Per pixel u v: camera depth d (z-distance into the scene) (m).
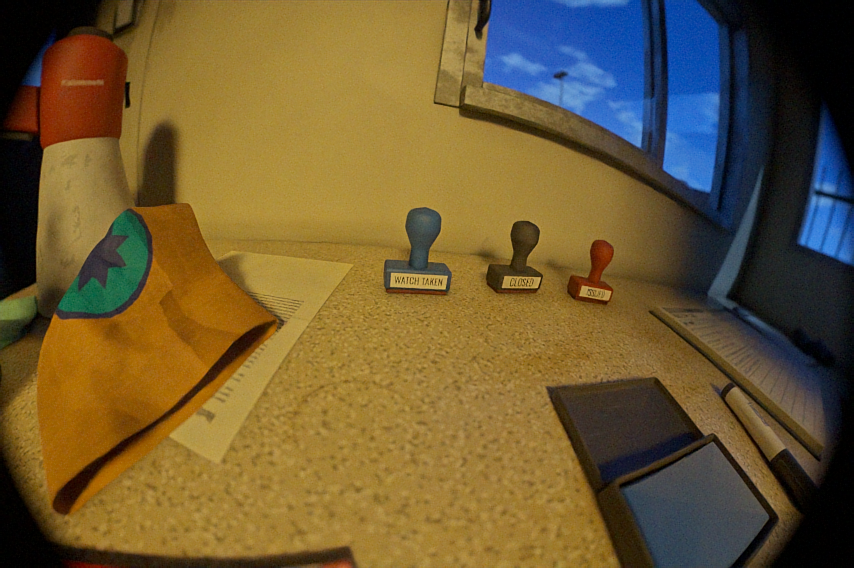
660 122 0.331
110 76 0.084
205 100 0.253
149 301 0.106
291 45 0.243
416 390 0.145
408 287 0.250
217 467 0.074
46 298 0.084
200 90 0.243
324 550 0.058
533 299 0.279
